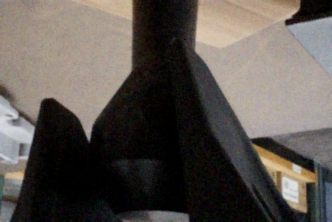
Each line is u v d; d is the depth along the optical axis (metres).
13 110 0.336
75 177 0.163
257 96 0.322
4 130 0.366
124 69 0.295
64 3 0.236
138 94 0.156
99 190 0.159
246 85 0.308
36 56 0.284
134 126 0.150
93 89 0.321
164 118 0.150
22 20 0.251
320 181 4.140
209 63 0.284
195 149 0.131
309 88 0.309
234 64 0.284
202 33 0.197
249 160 0.152
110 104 0.160
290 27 0.206
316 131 3.511
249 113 0.348
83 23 0.251
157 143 0.148
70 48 0.274
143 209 0.151
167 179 0.148
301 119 0.354
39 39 0.267
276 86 0.308
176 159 0.147
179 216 0.155
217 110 0.147
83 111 0.355
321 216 4.069
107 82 0.311
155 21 0.167
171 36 0.166
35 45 0.273
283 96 0.320
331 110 0.338
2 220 2.620
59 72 0.301
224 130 0.146
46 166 0.155
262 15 0.184
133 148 0.148
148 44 0.166
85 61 0.287
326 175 4.274
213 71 0.293
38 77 0.308
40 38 0.266
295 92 0.314
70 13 0.243
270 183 0.154
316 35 0.211
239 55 0.275
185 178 0.129
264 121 0.360
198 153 0.130
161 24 0.167
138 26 0.170
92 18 0.247
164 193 0.149
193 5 0.172
